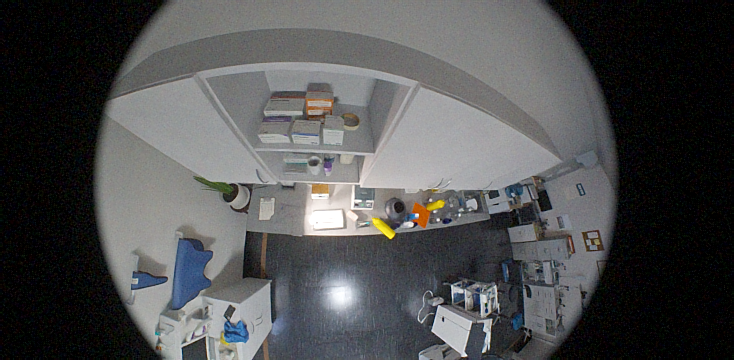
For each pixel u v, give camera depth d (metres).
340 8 0.273
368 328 1.547
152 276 0.367
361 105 0.646
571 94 0.335
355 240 2.062
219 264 1.071
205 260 0.821
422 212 1.453
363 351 1.378
